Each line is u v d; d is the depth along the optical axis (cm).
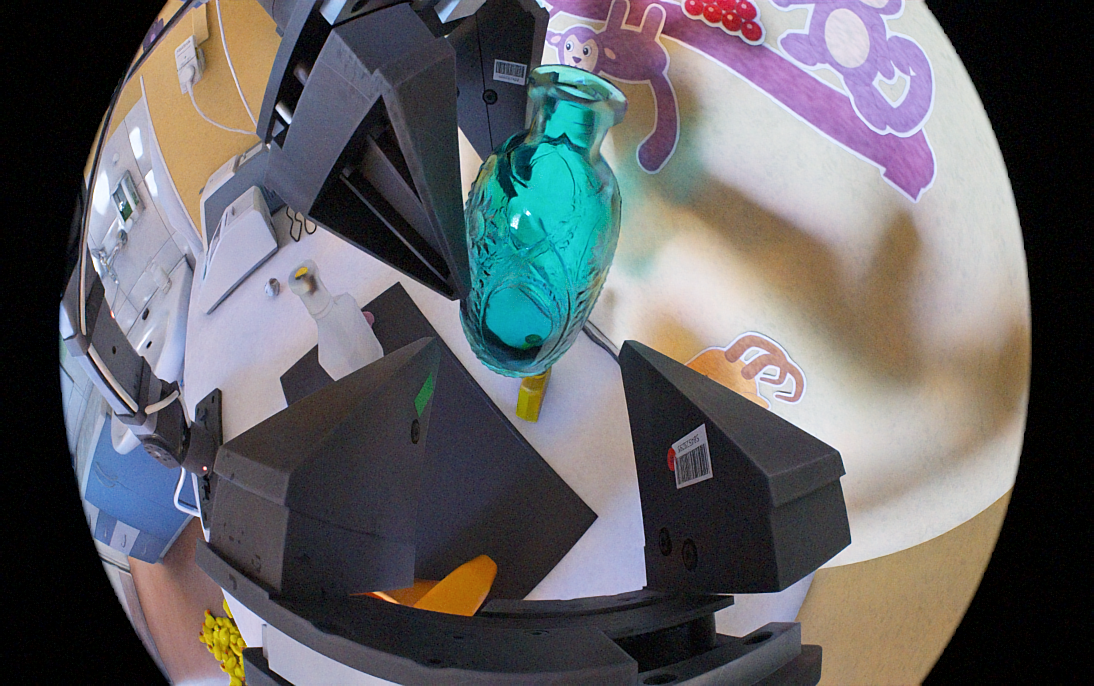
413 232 10.2
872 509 14.4
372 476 6.3
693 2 10.3
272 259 40.1
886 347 11.2
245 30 18.6
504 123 13.0
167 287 39.1
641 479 9.7
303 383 30.0
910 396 9.8
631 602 6.3
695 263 22.6
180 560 43.0
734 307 21.6
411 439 9.1
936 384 7.4
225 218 31.0
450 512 25.9
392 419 7.8
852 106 7.1
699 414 6.4
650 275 27.2
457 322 36.9
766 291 18.5
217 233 31.0
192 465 16.7
